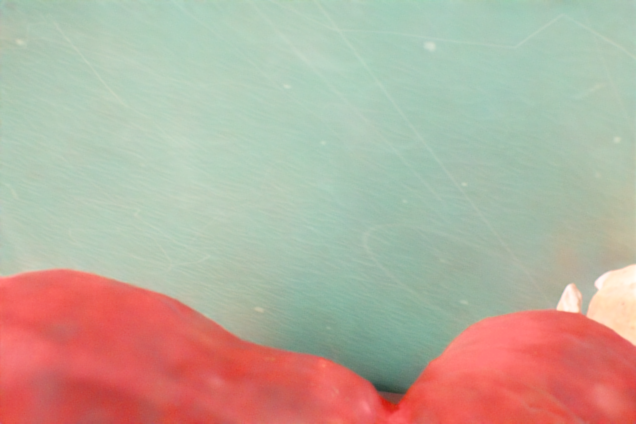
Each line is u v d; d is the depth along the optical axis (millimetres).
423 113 138
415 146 144
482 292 170
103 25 138
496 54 126
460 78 131
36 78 151
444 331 184
